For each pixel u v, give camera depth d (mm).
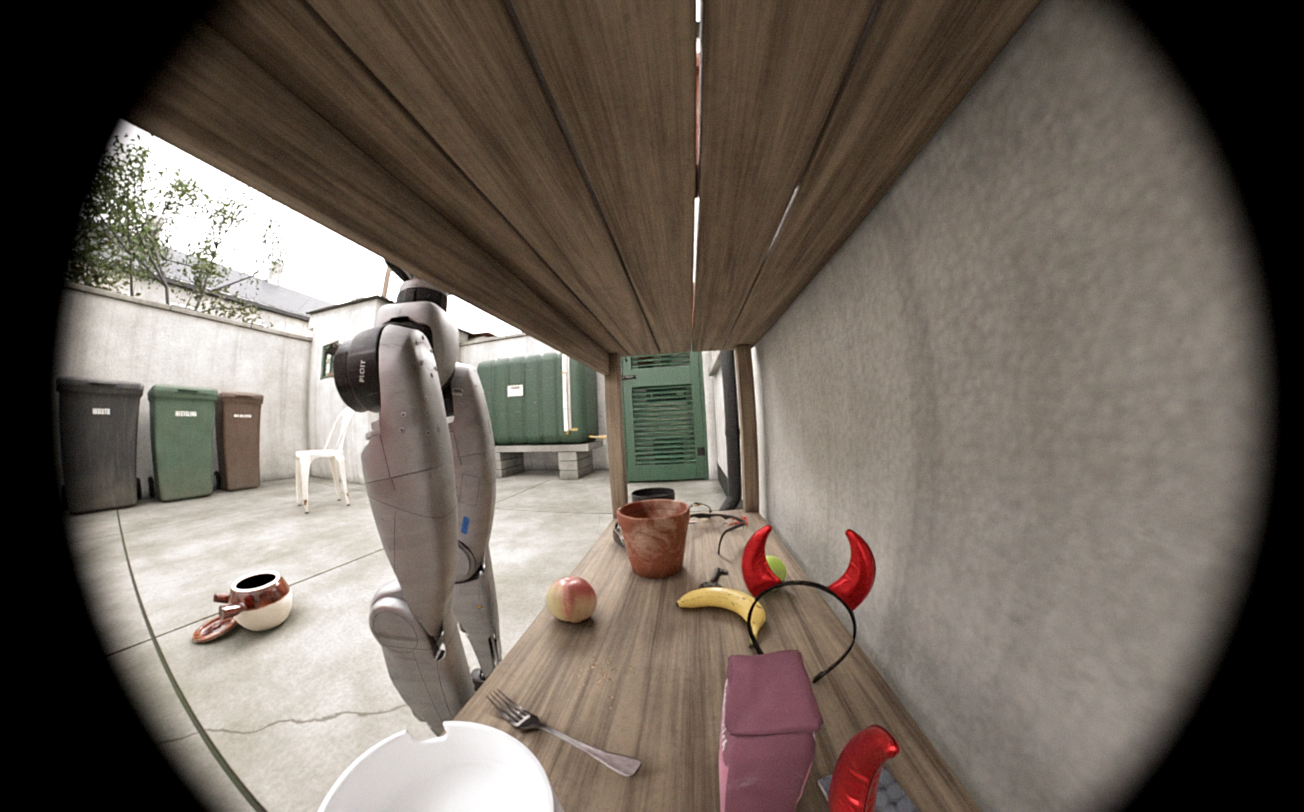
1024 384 141
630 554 613
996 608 141
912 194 225
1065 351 104
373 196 163
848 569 258
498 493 2529
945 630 192
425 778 64
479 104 144
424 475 255
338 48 60
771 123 189
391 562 235
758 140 211
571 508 2103
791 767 102
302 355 2509
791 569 571
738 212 326
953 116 136
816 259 435
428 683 222
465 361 4190
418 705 210
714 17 101
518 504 2177
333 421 2532
